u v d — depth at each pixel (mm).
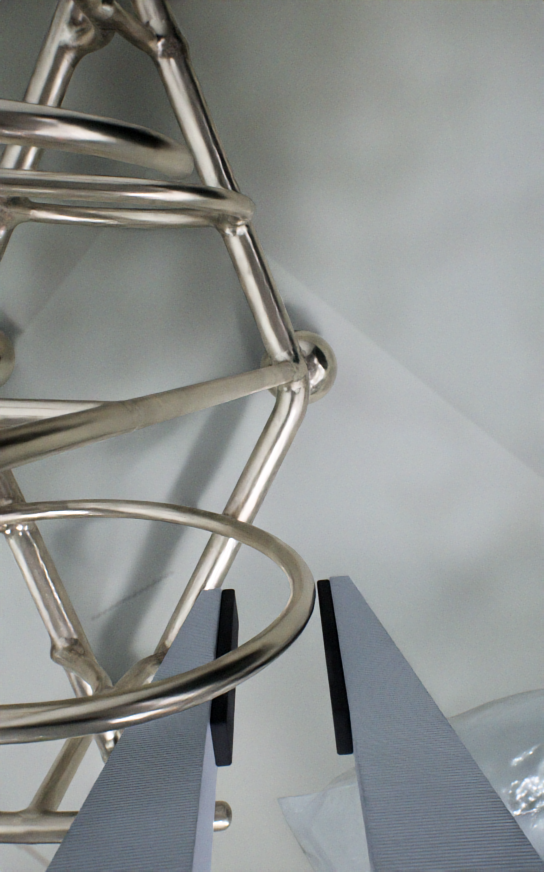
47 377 193
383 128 182
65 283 190
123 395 193
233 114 183
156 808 92
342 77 181
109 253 189
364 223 185
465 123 181
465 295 186
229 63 182
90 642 201
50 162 187
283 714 201
